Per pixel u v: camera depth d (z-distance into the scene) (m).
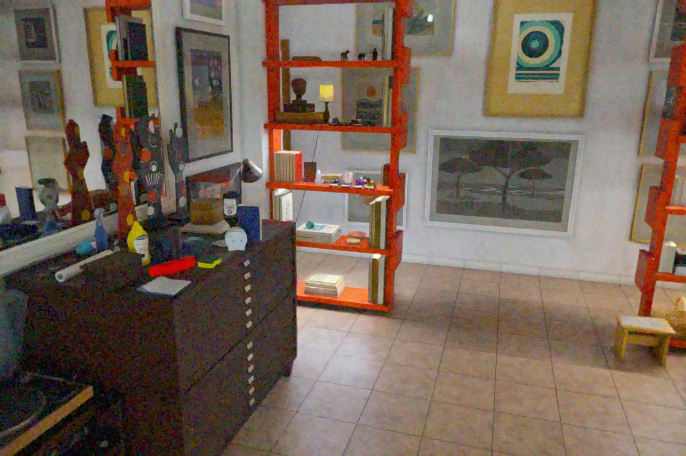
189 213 3.138
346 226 5.459
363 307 4.132
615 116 4.495
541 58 4.522
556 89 4.550
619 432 2.755
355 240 4.139
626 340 3.428
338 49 5.036
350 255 5.514
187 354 2.071
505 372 3.320
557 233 4.830
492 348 3.620
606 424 2.819
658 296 4.540
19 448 1.736
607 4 4.313
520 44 4.542
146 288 2.008
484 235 5.068
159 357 2.014
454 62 4.763
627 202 4.633
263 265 2.688
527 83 4.604
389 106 3.735
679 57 3.229
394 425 2.795
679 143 3.334
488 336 3.791
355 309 4.223
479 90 4.760
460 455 2.574
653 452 2.607
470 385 3.173
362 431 2.745
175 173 2.988
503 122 4.767
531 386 3.168
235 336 2.463
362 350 3.576
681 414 2.911
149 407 2.093
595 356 3.525
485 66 4.696
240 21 3.810
